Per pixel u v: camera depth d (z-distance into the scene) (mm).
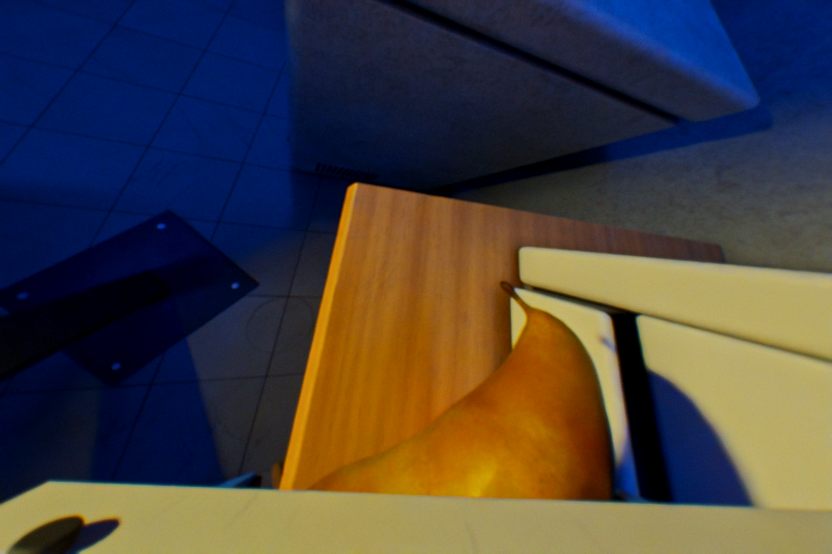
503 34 237
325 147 619
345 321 161
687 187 408
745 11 402
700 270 121
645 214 447
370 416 151
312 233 887
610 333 134
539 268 196
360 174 861
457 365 178
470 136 468
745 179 356
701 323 117
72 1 845
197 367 679
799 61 342
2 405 552
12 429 547
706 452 106
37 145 703
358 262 176
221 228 796
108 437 590
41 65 762
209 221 791
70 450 565
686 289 123
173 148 817
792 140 330
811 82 329
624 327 192
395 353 166
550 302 164
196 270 731
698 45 279
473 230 218
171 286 701
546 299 168
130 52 860
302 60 305
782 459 91
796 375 93
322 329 158
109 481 571
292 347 766
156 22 921
